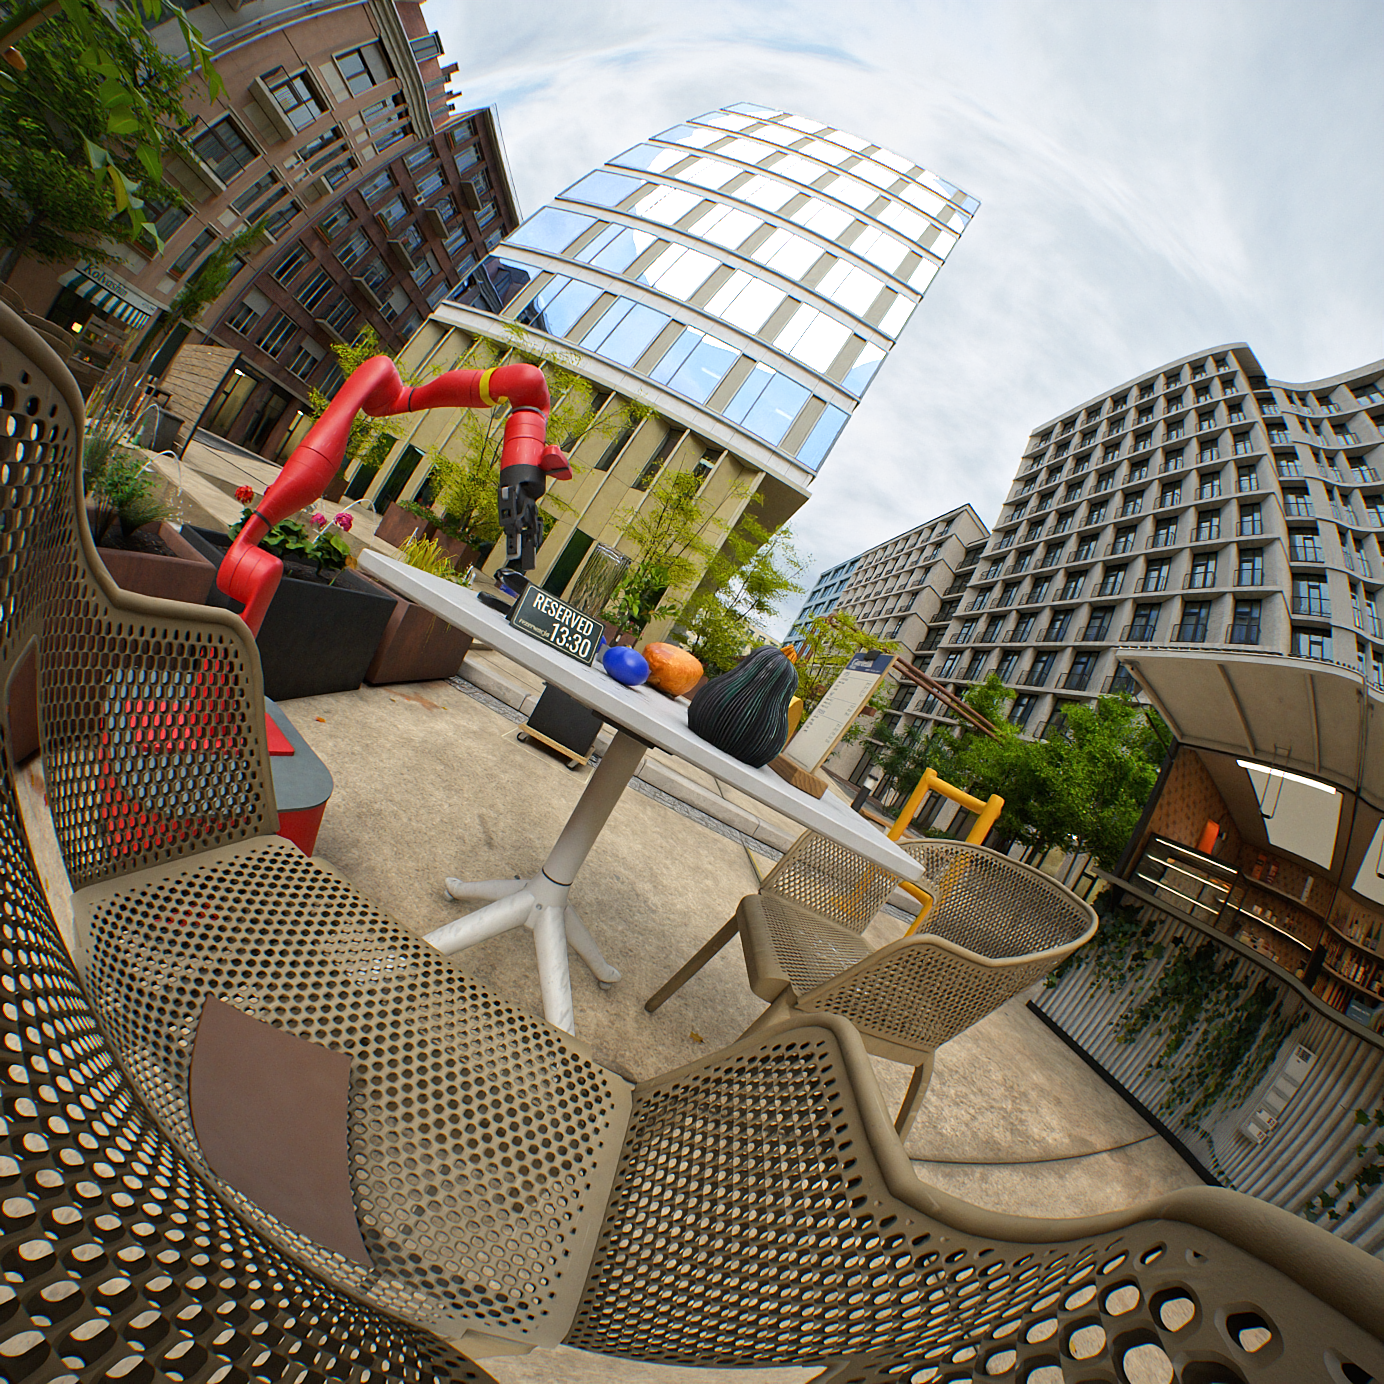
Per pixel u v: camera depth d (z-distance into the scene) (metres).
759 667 0.546
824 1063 0.242
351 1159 0.153
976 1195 0.707
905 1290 0.067
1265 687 1.294
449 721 2.293
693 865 2.340
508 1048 0.330
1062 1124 1.131
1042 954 0.579
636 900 1.677
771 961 0.762
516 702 3.255
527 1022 0.372
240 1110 0.108
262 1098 0.133
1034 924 0.809
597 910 1.467
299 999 0.270
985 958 0.590
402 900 0.978
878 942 2.596
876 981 0.622
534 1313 0.091
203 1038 0.130
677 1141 0.265
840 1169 0.160
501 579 0.645
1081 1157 0.864
